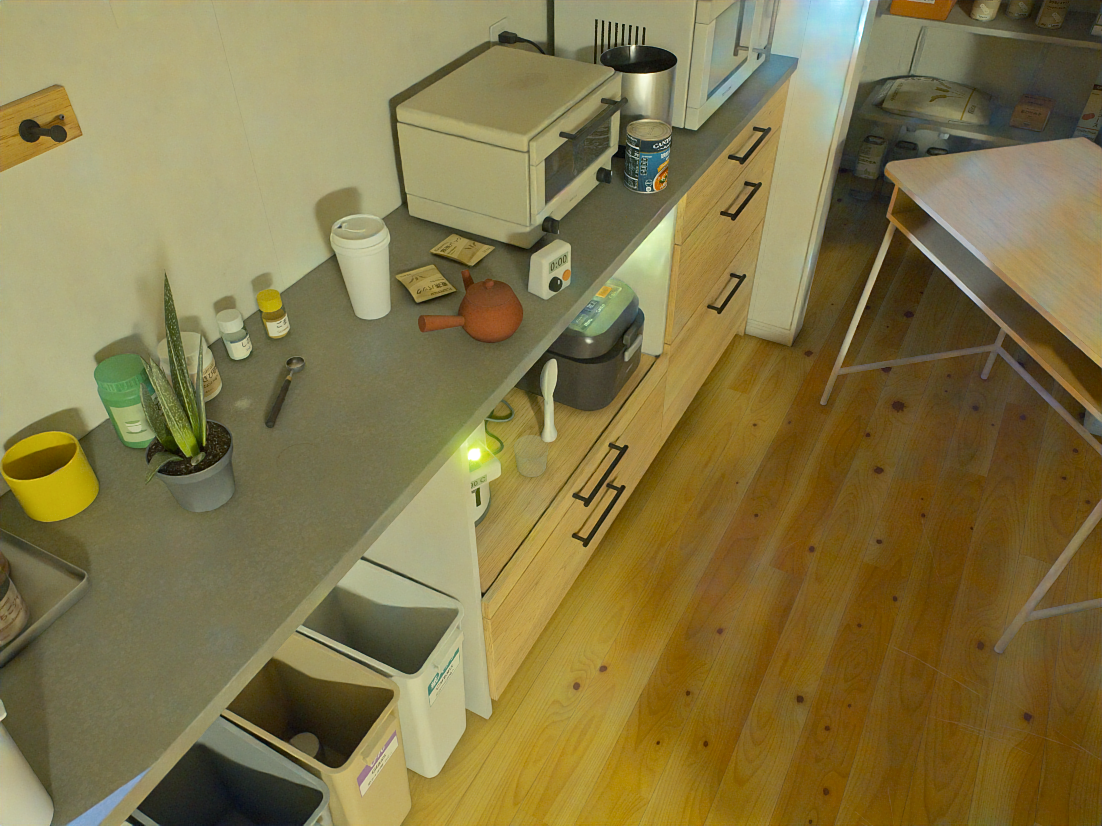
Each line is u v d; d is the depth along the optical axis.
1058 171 2.087
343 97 1.505
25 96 1.033
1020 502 2.325
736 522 2.280
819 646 2.004
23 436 1.173
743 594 2.112
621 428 1.995
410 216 1.708
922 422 2.557
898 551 2.206
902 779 1.777
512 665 1.843
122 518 1.137
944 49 3.305
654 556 2.200
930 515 2.293
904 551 2.206
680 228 1.927
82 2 1.061
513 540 1.724
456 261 1.586
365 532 1.114
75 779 0.883
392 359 1.376
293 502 1.154
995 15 2.986
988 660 1.976
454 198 1.601
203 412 1.103
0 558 1.053
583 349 1.872
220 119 1.291
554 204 1.585
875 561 2.183
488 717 1.876
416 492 1.196
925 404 2.616
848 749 1.824
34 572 1.072
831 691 1.921
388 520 1.153
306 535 1.112
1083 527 1.732
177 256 1.300
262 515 1.137
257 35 1.303
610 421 1.978
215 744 1.526
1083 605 1.934
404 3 1.568
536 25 1.988
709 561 2.187
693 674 1.953
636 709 1.892
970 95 3.195
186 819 1.607
